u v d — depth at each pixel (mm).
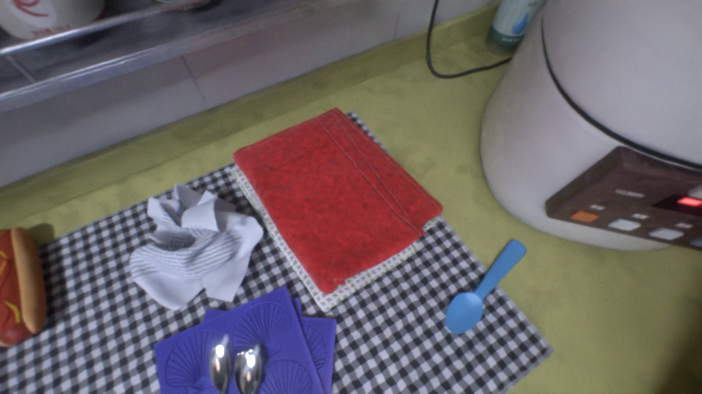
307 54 422
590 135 241
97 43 222
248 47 370
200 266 316
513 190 338
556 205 290
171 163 421
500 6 493
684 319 321
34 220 377
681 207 241
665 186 227
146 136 380
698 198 229
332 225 344
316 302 319
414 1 447
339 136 418
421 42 502
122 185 403
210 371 282
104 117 346
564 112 253
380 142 440
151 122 381
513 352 305
